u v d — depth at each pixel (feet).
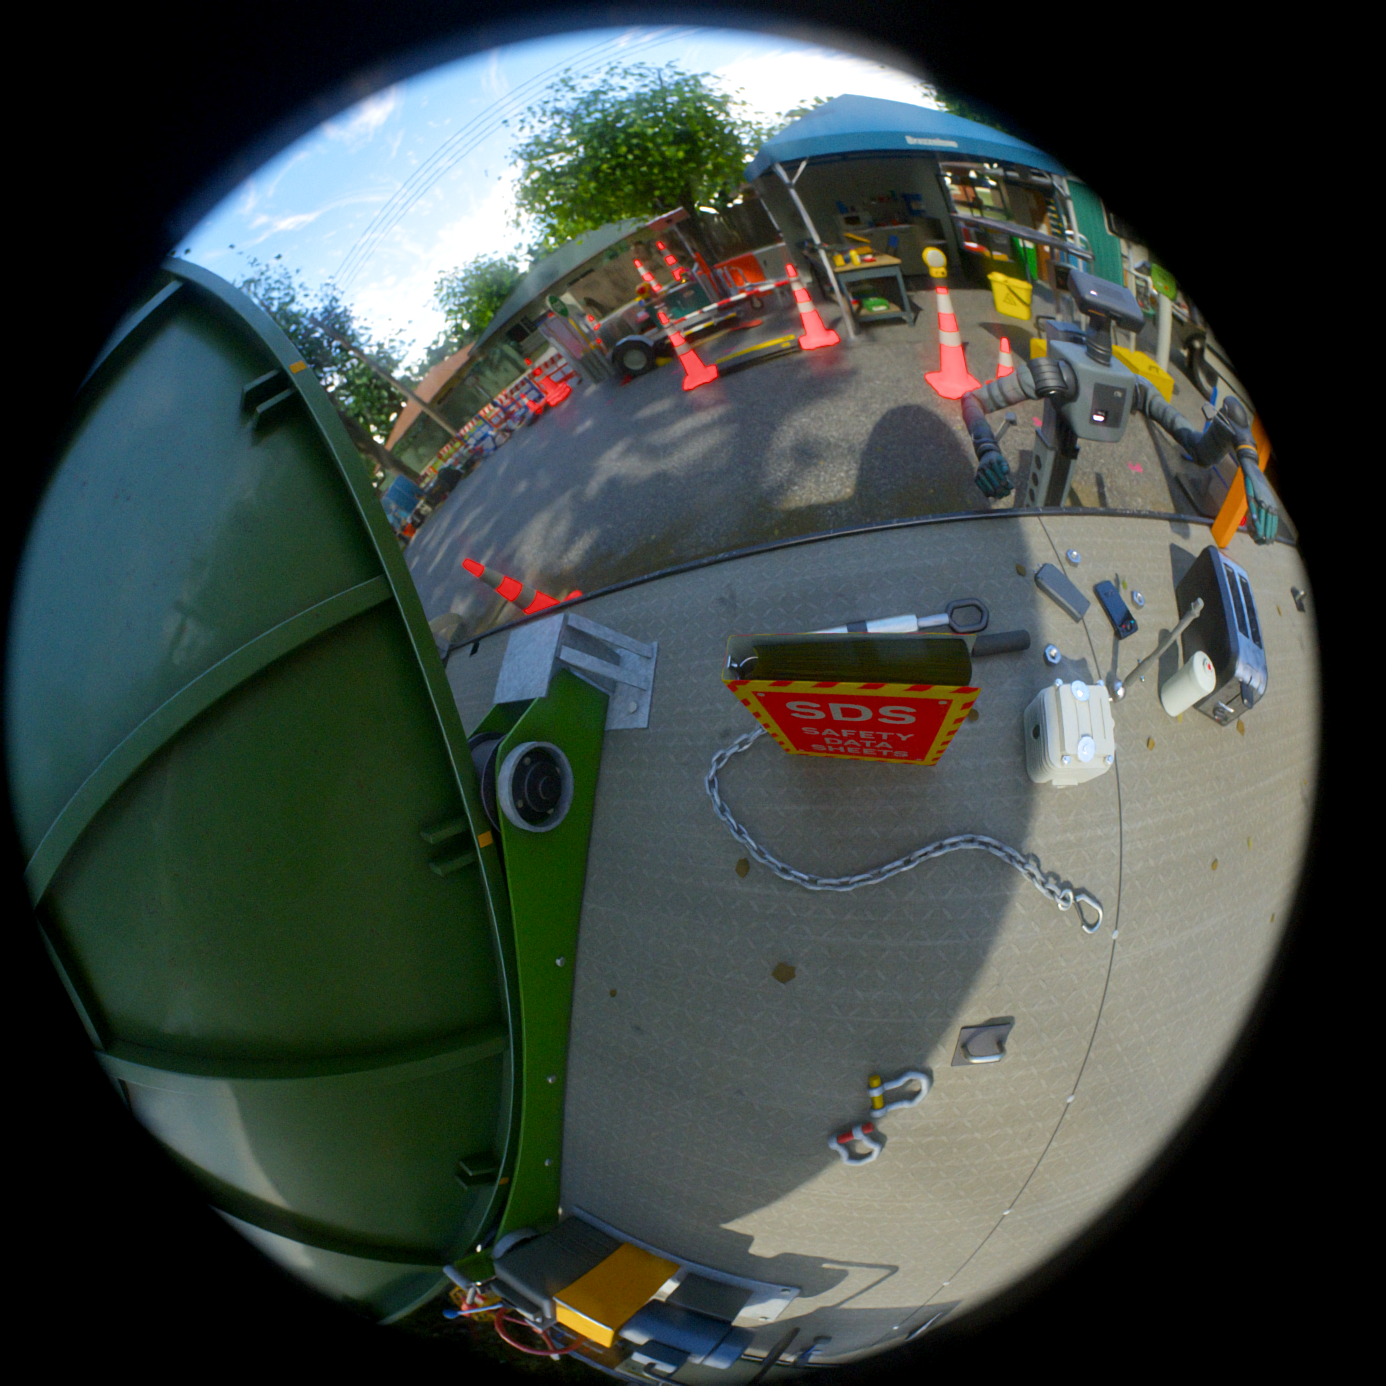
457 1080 1.540
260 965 0.828
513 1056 1.774
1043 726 1.168
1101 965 0.701
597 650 2.743
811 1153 1.084
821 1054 1.378
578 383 18.265
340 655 1.488
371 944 1.410
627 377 13.673
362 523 1.545
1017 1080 0.708
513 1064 1.752
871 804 1.760
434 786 1.937
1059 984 0.832
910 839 1.592
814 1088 1.299
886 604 2.037
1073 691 1.035
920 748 1.432
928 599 1.895
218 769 0.877
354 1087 0.879
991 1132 0.607
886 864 1.616
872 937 1.517
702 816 2.241
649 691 2.725
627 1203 1.279
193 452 0.533
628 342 12.015
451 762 1.865
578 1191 1.451
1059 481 2.032
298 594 1.263
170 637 0.648
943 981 1.228
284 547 1.160
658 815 2.396
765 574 2.576
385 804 1.658
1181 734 0.690
